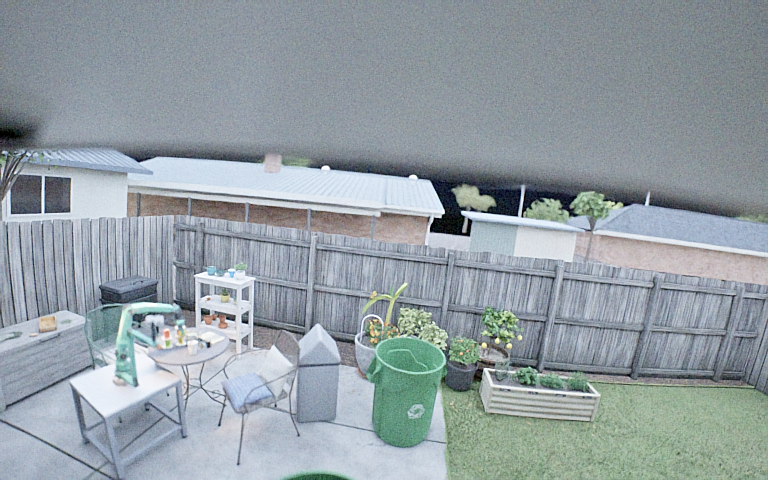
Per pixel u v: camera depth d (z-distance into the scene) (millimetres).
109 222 3176
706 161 257
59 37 135
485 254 3753
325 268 4051
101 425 1891
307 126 354
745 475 1879
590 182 499
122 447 1761
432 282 3877
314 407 2452
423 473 2039
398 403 2236
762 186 298
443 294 3872
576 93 177
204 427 2179
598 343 3661
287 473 1899
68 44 144
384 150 466
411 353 2757
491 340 3551
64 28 126
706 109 154
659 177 376
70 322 2380
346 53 166
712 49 100
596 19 105
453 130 308
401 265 3910
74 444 1644
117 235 3311
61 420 1801
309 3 120
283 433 2285
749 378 3290
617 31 108
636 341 3590
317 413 2468
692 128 188
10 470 1369
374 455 2178
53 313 2454
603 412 2876
